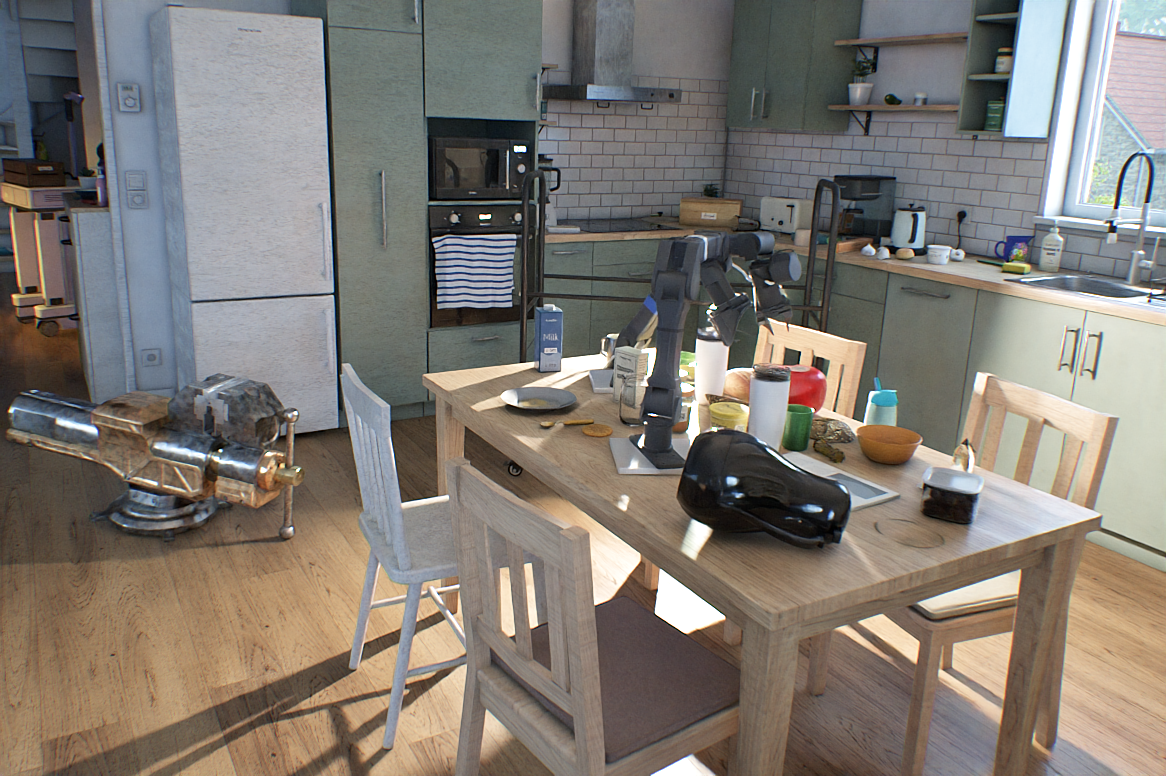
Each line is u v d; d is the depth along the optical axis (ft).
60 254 19.528
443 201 14.498
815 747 7.548
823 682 8.218
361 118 13.520
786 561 5.283
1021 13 12.416
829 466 6.704
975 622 6.913
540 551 4.924
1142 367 10.533
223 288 12.986
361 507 11.785
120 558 10.312
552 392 8.200
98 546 10.573
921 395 13.222
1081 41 12.995
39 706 7.751
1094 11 12.971
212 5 14.014
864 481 6.446
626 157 18.172
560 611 4.976
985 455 8.006
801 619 4.844
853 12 15.890
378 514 7.622
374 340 14.401
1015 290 11.745
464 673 8.372
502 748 7.410
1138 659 8.960
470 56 14.111
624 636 6.259
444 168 14.327
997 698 8.277
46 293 19.490
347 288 13.998
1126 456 10.791
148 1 13.590
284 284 13.381
